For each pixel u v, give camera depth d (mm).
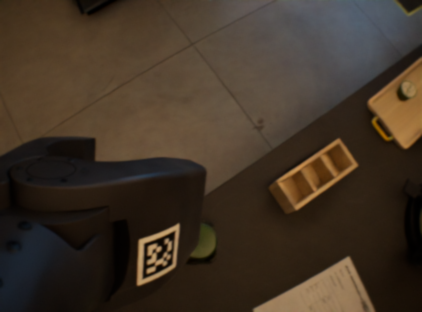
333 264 554
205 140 1537
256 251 554
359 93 638
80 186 158
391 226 575
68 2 1692
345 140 611
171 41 1656
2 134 1490
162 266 208
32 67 1584
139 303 522
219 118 1567
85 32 1647
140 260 192
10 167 166
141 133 1529
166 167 201
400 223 578
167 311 521
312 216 573
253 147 1541
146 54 1631
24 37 1626
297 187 572
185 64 1627
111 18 1675
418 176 602
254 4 1742
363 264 556
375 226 574
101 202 166
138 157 1501
